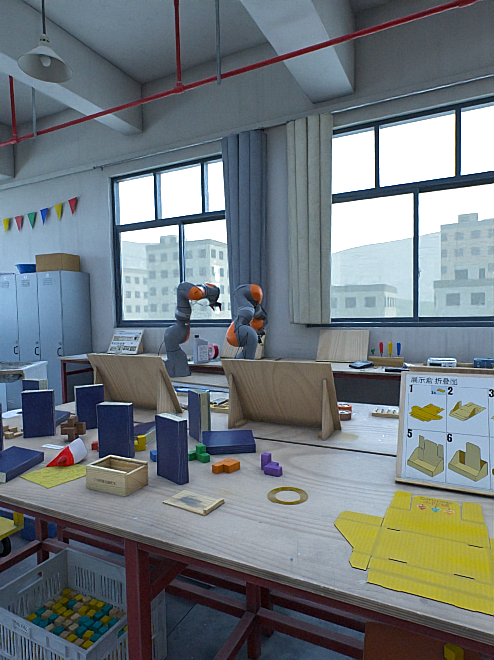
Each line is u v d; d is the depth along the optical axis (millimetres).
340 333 3816
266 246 4195
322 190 3743
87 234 5277
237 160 4086
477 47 3298
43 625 1528
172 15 3679
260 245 4095
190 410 1578
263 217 4098
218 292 3823
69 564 1741
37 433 1612
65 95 3960
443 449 1115
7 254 5995
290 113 4008
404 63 3539
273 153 4108
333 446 1436
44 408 1615
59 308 4925
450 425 1133
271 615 1492
